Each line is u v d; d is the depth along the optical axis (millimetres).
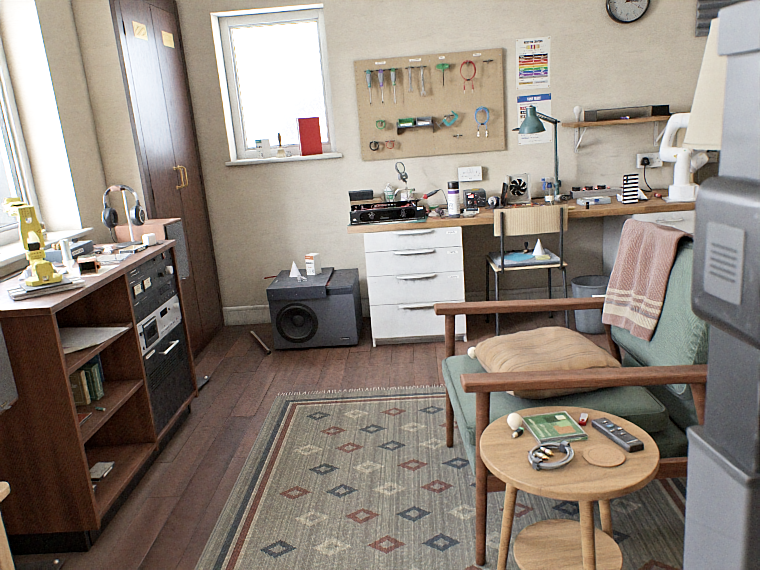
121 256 2584
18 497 2117
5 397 1848
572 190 4034
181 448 2804
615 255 3932
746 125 673
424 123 3970
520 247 4264
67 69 3039
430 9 3903
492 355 2105
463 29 3925
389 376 3391
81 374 2313
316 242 4314
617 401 1948
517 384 1761
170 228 3154
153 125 3474
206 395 3338
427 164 4147
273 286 3823
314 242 4315
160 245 2817
